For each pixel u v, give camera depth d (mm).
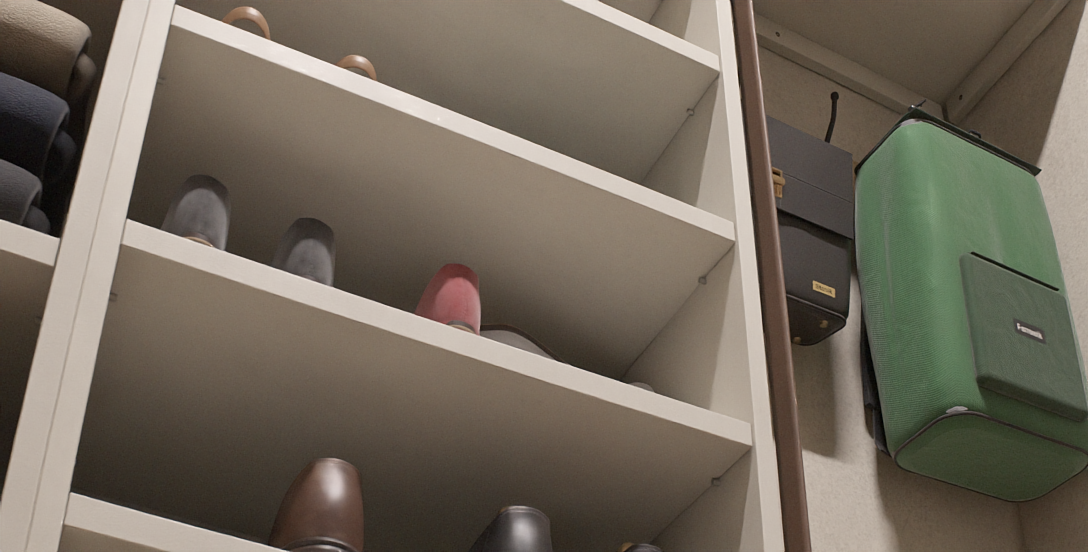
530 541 901
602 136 1294
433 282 1018
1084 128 1733
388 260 1143
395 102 1001
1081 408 1507
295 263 950
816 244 1556
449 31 1188
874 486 1579
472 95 1251
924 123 1643
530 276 1159
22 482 676
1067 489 1618
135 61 894
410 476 1055
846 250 1578
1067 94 1782
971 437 1471
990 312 1496
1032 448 1492
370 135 1020
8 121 800
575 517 1107
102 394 966
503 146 1036
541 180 1060
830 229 1565
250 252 1136
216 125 1012
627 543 1000
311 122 1009
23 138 806
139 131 868
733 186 1147
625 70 1224
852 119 1930
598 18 1174
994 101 1941
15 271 753
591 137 1295
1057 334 1546
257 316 885
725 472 1047
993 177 1656
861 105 1960
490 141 1031
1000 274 1539
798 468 1040
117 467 1054
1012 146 1877
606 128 1285
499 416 981
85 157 791
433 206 1086
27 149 811
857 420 1620
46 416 700
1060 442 1494
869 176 1686
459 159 1041
